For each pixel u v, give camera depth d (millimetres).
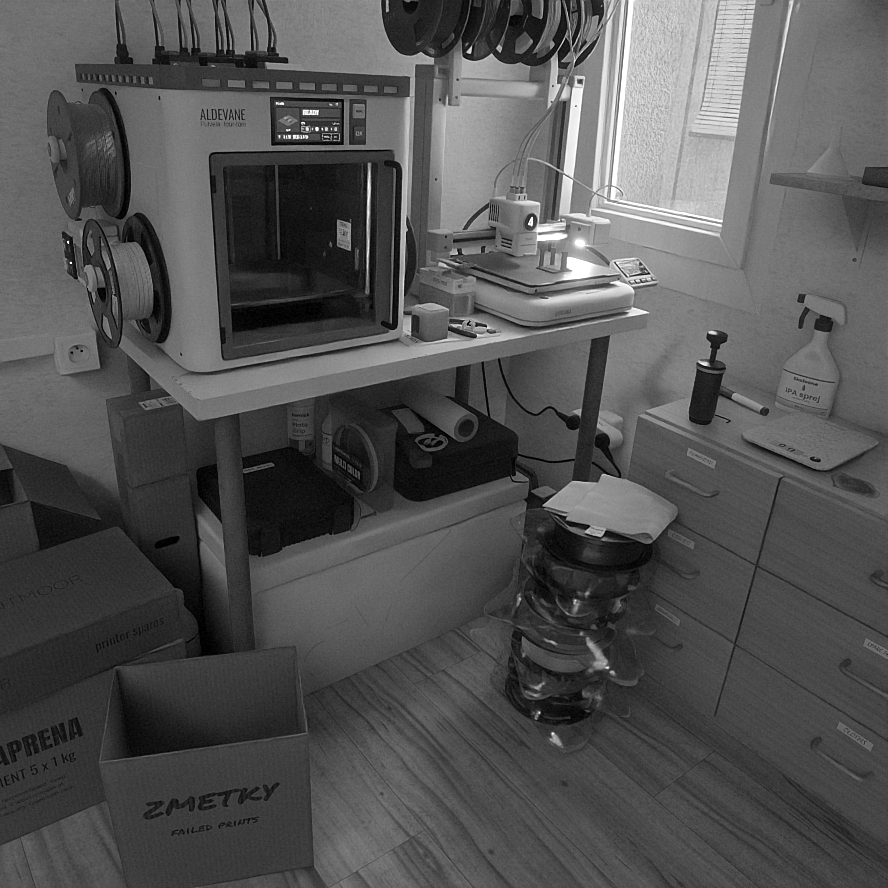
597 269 1635
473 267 1597
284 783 1140
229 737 1326
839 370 1528
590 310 1546
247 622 1356
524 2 1524
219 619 1582
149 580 1281
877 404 1481
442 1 1340
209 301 1128
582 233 1731
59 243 1456
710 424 1469
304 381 1188
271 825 1171
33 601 1212
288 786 1144
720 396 1610
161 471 1457
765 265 1606
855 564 1209
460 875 1237
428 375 2153
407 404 1818
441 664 1697
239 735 1330
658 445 1481
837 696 1283
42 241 1436
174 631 1288
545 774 1434
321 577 1492
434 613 1739
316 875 1223
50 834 1255
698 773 1451
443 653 1730
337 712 1550
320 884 1209
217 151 1054
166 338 1211
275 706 1323
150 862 1140
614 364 2003
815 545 1259
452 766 1441
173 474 1476
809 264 1529
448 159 1928
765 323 1636
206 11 1460
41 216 1419
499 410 2382
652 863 1272
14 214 1390
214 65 1391
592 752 1488
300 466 1627
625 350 1963
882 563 1173
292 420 1724
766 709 1407
